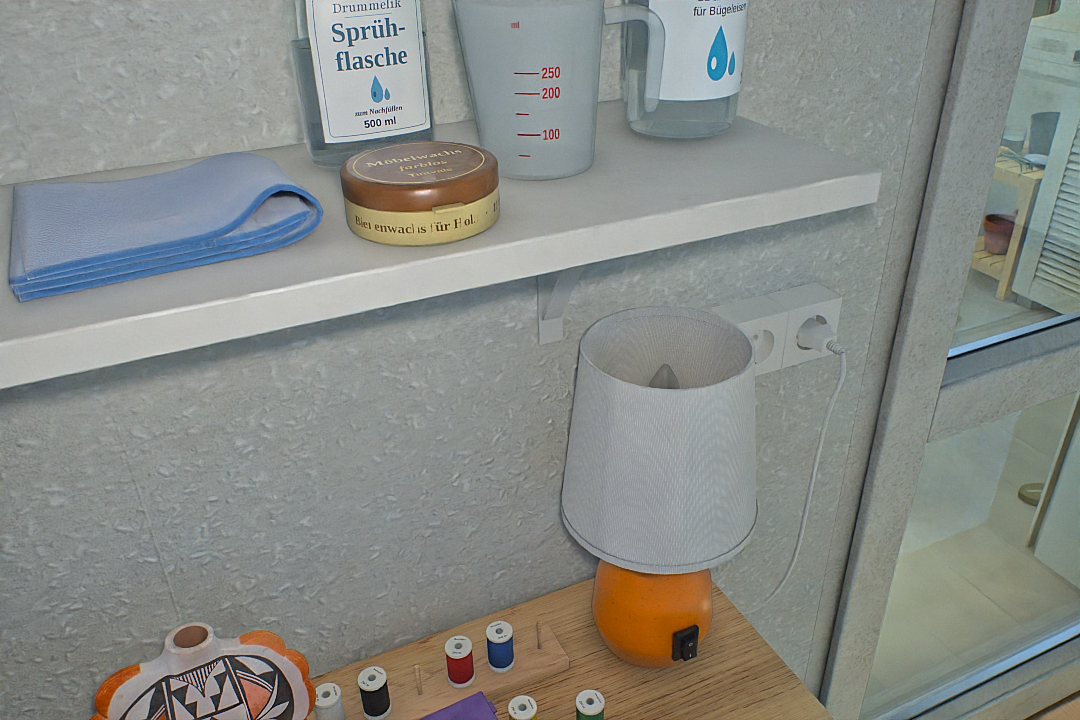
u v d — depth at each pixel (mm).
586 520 732
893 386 1015
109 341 384
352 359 714
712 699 797
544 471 863
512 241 450
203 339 402
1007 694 1583
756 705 790
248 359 676
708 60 564
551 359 803
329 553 795
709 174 537
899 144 866
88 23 532
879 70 812
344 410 733
